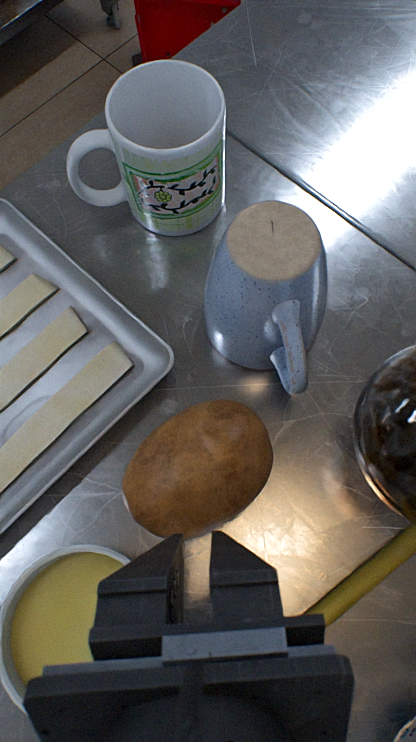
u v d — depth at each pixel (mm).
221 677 164
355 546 356
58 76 1631
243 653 169
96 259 433
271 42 510
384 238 436
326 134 472
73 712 168
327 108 482
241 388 394
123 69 1636
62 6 1731
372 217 442
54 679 166
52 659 318
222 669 166
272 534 360
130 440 383
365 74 495
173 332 410
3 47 1674
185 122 423
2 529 344
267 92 489
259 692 166
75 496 370
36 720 170
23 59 1656
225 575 196
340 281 423
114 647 178
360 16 520
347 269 426
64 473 376
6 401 386
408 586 348
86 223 445
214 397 392
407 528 352
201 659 170
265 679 162
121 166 386
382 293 419
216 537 266
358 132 472
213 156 374
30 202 453
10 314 409
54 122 1571
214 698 165
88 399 385
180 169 365
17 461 371
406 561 353
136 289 423
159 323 413
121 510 366
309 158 464
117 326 406
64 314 409
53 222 446
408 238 435
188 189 386
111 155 468
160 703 165
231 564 208
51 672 174
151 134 430
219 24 519
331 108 482
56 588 330
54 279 423
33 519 365
